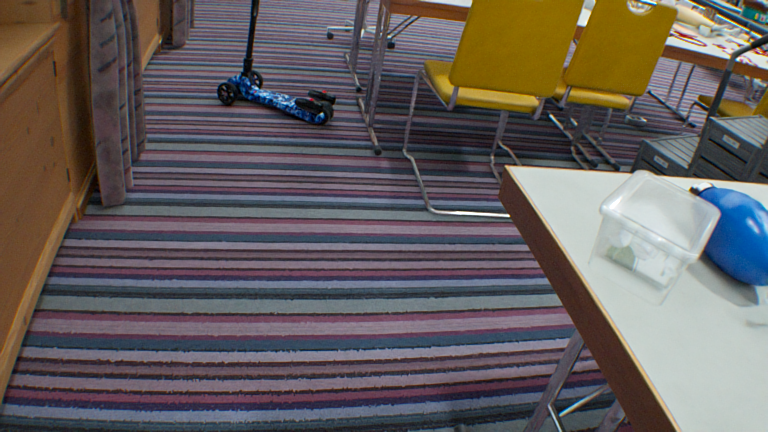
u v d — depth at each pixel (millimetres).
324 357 1553
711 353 684
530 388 1569
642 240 834
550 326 1805
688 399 610
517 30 1877
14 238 1284
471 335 1718
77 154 1821
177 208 2011
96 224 1852
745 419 590
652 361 658
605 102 2398
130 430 1237
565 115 3460
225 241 1902
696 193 912
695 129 3785
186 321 1569
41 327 1429
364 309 1741
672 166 2141
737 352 692
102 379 1339
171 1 3292
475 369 1603
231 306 1653
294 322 1645
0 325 1182
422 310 1779
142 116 2162
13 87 1213
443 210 2248
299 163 2419
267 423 1339
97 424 1227
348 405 1429
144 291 1634
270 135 2594
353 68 3333
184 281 1704
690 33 2831
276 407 1384
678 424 576
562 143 3074
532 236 934
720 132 1922
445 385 1536
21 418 1180
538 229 909
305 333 1616
